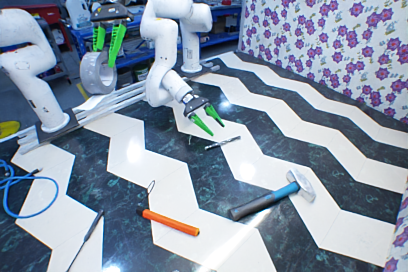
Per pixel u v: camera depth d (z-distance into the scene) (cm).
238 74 117.3
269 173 63.9
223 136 76.5
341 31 91.6
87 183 58.6
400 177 62.3
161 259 43.9
